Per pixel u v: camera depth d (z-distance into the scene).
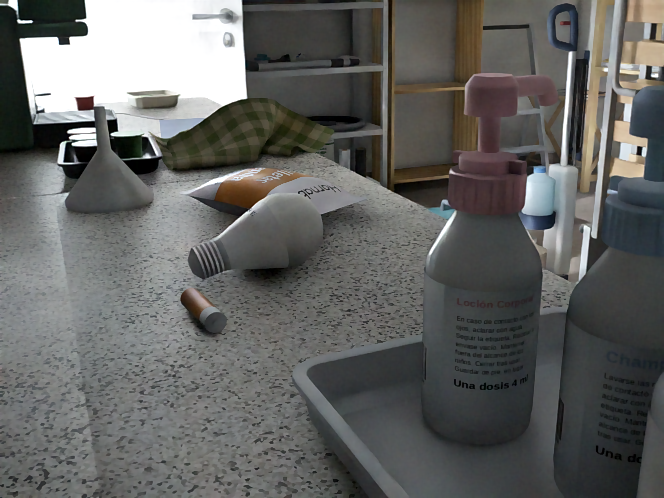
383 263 0.589
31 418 0.378
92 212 0.748
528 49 4.777
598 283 0.273
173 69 2.565
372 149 4.555
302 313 0.498
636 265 0.265
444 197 4.311
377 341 0.456
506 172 0.311
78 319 0.495
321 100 4.364
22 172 0.932
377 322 0.482
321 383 0.368
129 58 2.499
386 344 0.383
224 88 2.652
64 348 0.454
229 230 0.558
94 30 2.432
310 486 0.321
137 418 0.376
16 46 1.001
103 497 0.316
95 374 0.421
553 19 2.415
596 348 0.271
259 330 0.474
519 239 0.318
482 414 0.332
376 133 4.071
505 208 0.312
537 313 0.329
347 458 0.317
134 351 0.448
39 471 0.335
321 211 0.678
